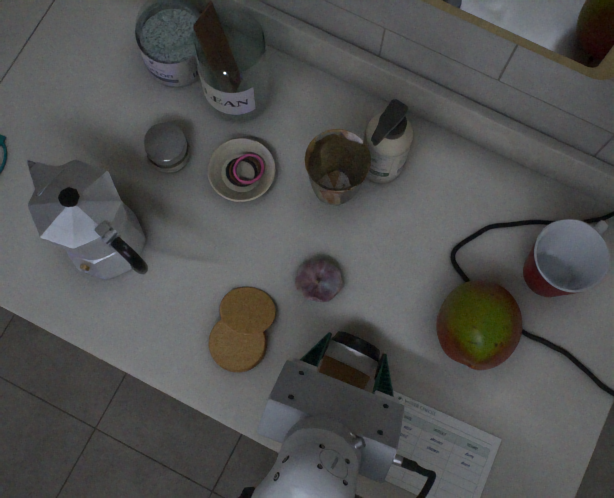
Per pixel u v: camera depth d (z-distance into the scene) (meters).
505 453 1.011
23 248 1.068
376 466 0.810
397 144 0.988
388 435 0.817
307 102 1.125
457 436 1.014
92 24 1.150
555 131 1.015
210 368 1.032
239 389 1.026
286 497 0.699
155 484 1.812
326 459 0.722
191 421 1.847
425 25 0.940
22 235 1.072
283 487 0.702
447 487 0.998
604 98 0.902
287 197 1.090
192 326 1.045
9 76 1.128
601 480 1.827
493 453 1.009
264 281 1.061
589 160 1.023
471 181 1.099
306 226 1.080
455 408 1.024
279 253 1.071
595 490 1.821
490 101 1.025
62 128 1.110
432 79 1.044
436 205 1.090
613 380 1.035
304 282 1.026
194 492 1.809
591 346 1.046
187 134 1.110
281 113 1.120
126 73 1.132
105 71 1.132
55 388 1.861
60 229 0.899
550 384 1.033
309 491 0.695
